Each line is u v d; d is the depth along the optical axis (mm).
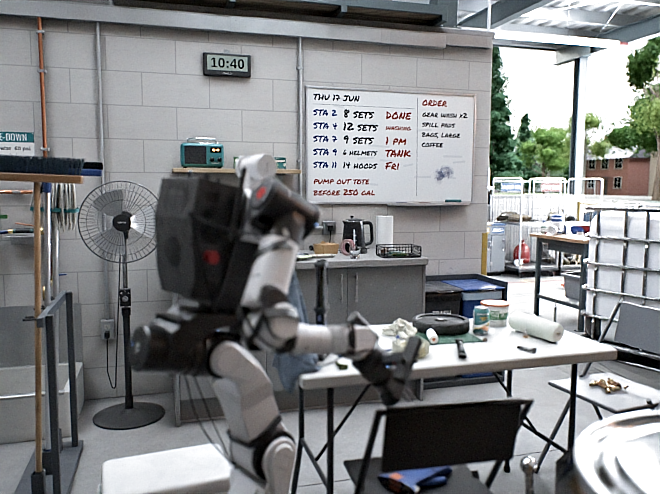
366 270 3507
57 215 2770
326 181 3973
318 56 3888
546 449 2784
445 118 4174
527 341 2310
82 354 3650
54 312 2576
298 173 3695
